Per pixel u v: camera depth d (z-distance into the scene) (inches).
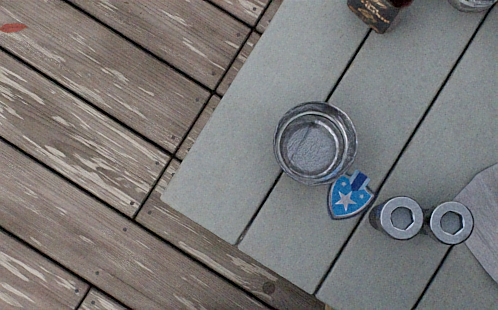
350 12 41.66
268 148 41.30
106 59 65.21
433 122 41.44
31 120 64.92
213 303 64.37
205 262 64.52
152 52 65.40
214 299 64.39
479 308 41.02
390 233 35.76
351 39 41.60
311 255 41.07
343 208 41.17
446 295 41.04
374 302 40.99
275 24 41.60
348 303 40.97
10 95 64.99
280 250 41.07
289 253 41.06
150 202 64.71
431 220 35.81
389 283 41.04
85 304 64.32
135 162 64.83
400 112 41.45
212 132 41.31
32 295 64.29
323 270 41.04
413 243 41.14
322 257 41.07
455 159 41.36
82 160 64.80
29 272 64.37
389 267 41.08
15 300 64.26
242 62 65.29
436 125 41.43
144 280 64.41
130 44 65.29
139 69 65.20
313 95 41.45
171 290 64.39
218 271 64.55
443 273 41.09
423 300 41.03
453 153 41.37
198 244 64.59
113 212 64.64
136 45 70.90
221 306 64.37
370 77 41.52
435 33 41.65
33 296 64.29
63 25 65.31
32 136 64.86
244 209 41.15
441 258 41.14
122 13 65.41
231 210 41.14
